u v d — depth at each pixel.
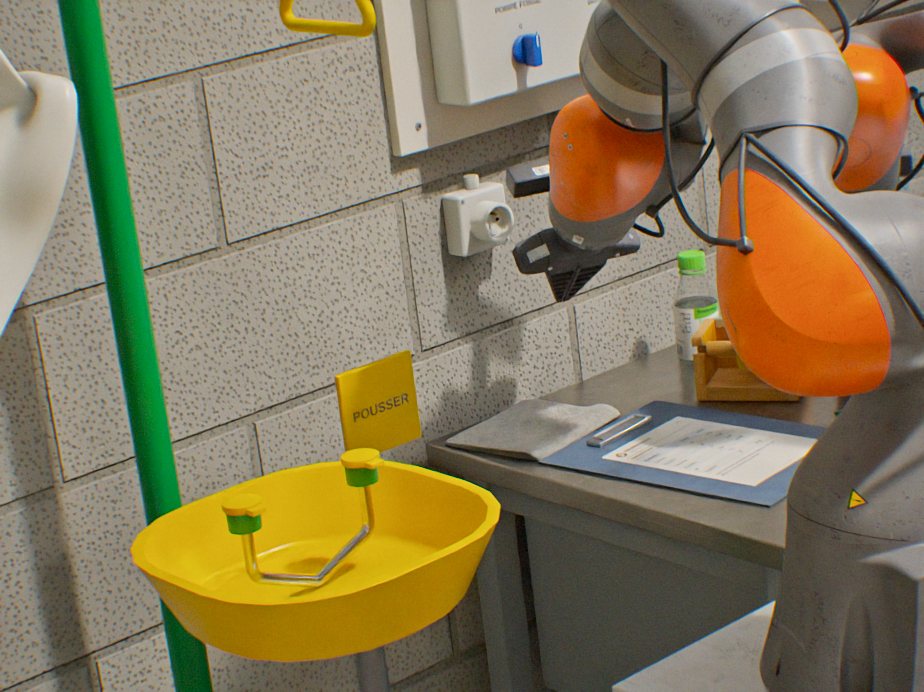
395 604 2.040
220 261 2.515
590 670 2.735
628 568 2.625
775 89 1.995
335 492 2.308
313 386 2.628
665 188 2.477
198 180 2.479
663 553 2.510
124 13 2.385
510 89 2.651
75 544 2.450
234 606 2.011
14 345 2.362
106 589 2.485
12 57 2.308
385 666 2.148
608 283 2.914
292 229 2.573
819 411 2.678
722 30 2.035
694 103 2.085
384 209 2.655
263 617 2.010
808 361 1.900
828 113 1.990
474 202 2.701
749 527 2.367
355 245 2.635
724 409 2.722
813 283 1.891
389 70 2.609
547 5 2.668
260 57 2.507
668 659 2.148
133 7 2.391
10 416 2.373
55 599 2.444
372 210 2.643
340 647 2.044
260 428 2.587
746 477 2.494
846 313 1.886
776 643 2.054
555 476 2.574
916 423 1.962
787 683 2.031
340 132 2.595
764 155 1.966
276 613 2.002
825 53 2.022
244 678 2.629
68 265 2.389
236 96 2.494
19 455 2.387
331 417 2.652
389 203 2.658
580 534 2.675
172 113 2.444
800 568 2.017
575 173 2.435
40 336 2.381
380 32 2.602
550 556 2.731
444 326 2.744
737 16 2.032
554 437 2.668
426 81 2.645
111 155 2.240
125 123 2.407
